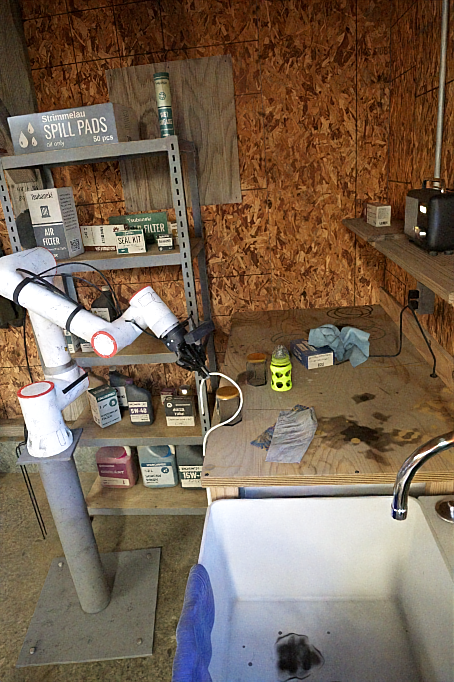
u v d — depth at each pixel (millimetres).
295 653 994
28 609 1768
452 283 890
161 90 1616
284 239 2134
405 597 1055
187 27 1836
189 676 676
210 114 1946
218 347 2372
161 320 1257
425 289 1491
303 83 1880
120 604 1750
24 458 1430
